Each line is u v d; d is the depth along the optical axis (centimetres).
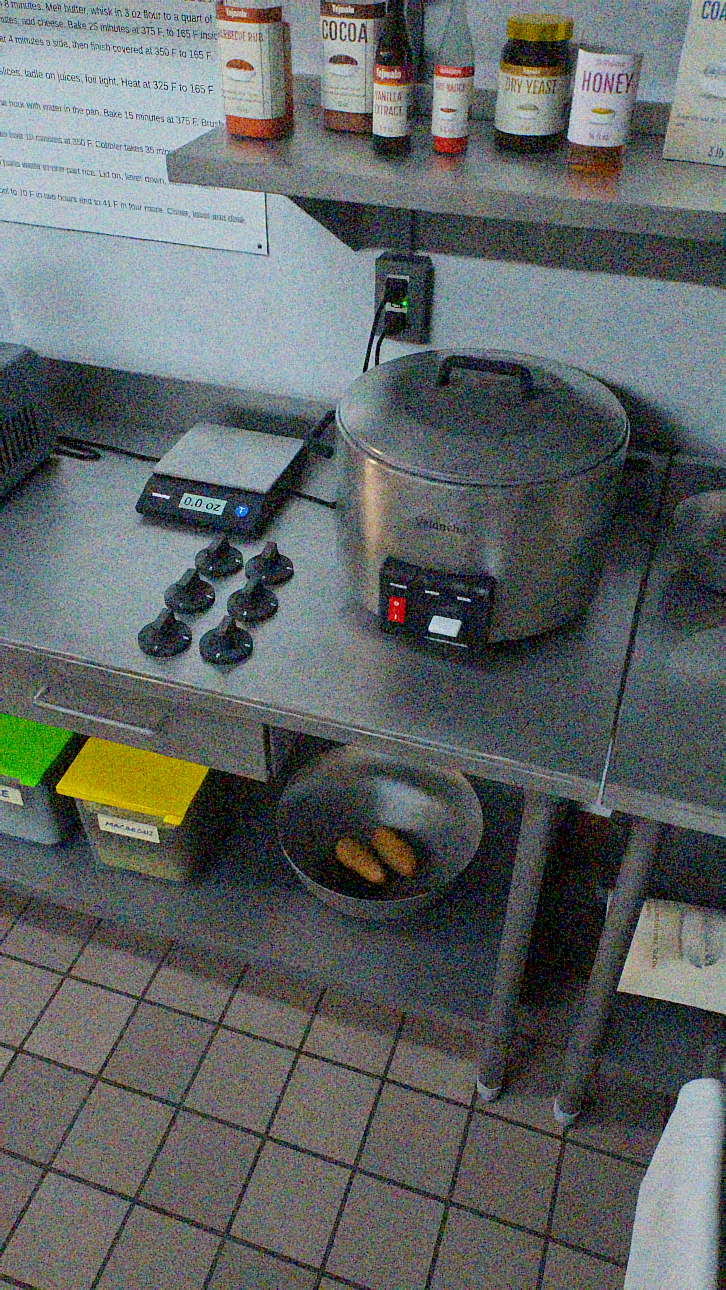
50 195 160.6
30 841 187.5
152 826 168.8
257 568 142.2
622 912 133.2
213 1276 155.2
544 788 117.3
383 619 126.4
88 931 201.8
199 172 116.4
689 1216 101.2
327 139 122.3
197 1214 161.9
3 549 148.1
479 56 129.8
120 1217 161.5
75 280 169.2
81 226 162.2
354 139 122.4
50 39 145.7
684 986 158.5
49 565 145.2
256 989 192.2
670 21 121.1
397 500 118.5
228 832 189.5
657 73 124.7
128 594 140.0
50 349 179.4
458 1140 171.0
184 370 173.1
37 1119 173.2
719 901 178.5
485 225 142.3
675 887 180.7
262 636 133.2
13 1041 184.0
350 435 122.1
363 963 168.4
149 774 169.6
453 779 182.5
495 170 112.7
